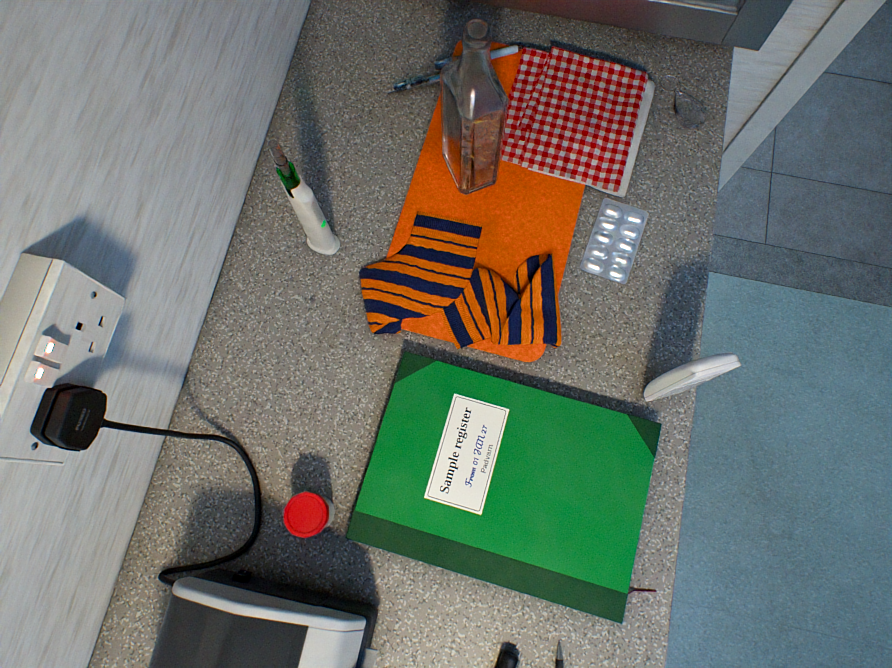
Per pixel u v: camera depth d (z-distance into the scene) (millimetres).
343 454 680
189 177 631
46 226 449
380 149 781
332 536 657
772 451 1571
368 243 747
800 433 1583
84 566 587
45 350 416
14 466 467
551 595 619
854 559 1501
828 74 1870
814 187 1769
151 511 665
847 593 1481
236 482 673
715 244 1724
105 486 595
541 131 771
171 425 690
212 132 658
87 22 448
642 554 650
